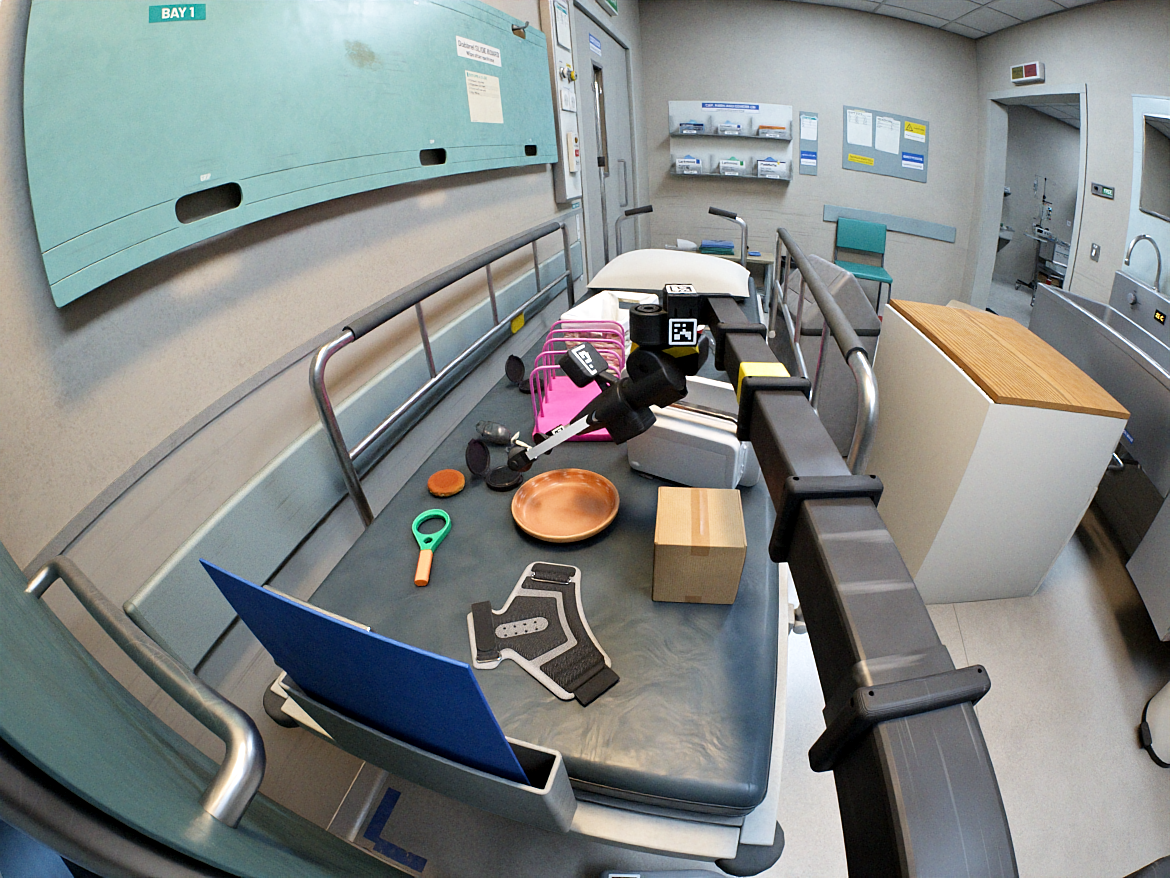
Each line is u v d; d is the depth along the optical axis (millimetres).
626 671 506
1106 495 1442
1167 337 919
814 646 193
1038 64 1315
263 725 667
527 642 538
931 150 2720
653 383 550
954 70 2219
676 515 564
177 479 527
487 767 312
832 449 261
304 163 609
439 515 738
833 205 3301
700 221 3733
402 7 682
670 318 503
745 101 3031
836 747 139
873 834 104
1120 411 786
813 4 2340
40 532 313
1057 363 1039
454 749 306
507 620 569
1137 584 791
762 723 435
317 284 752
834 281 1585
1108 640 941
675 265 1602
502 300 1419
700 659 510
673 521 555
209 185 458
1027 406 873
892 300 1478
